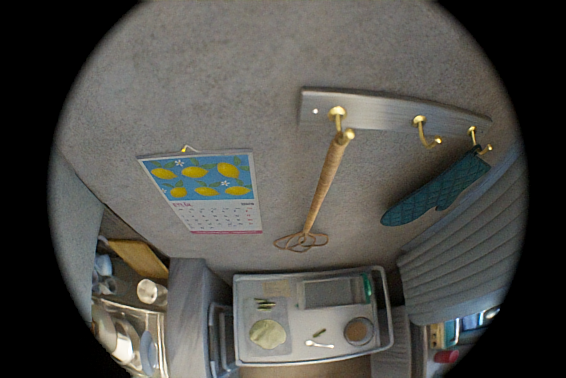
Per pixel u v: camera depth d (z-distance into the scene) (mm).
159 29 177
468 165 328
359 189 493
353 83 267
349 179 457
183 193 459
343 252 918
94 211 430
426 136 351
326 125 309
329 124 308
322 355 883
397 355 1001
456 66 224
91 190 424
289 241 690
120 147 325
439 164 424
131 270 922
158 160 363
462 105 283
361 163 413
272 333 917
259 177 434
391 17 183
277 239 728
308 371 1425
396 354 1010
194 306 791
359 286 1011
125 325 680
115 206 497
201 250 805
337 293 993
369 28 199
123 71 210
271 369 1425
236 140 346
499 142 353
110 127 283
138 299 854
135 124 290
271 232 674
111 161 351
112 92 231
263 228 645
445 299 583
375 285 1705
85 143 297
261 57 232
